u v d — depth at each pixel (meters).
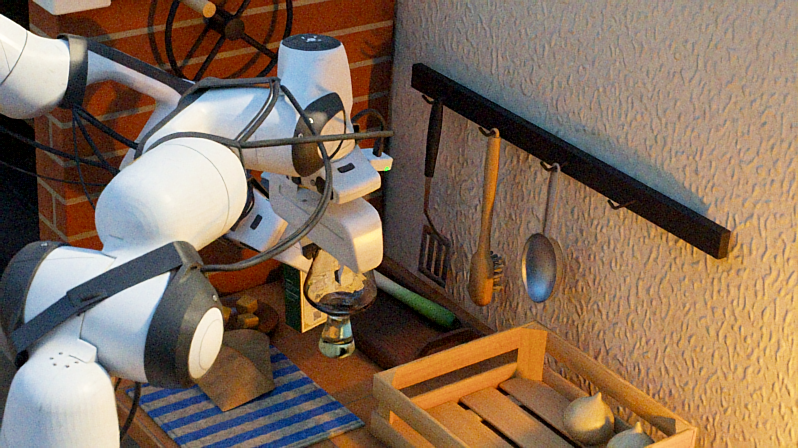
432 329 2.568
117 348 1.471
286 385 2.401
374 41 2.615
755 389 2.151
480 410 2.356
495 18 2.423
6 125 3.179
